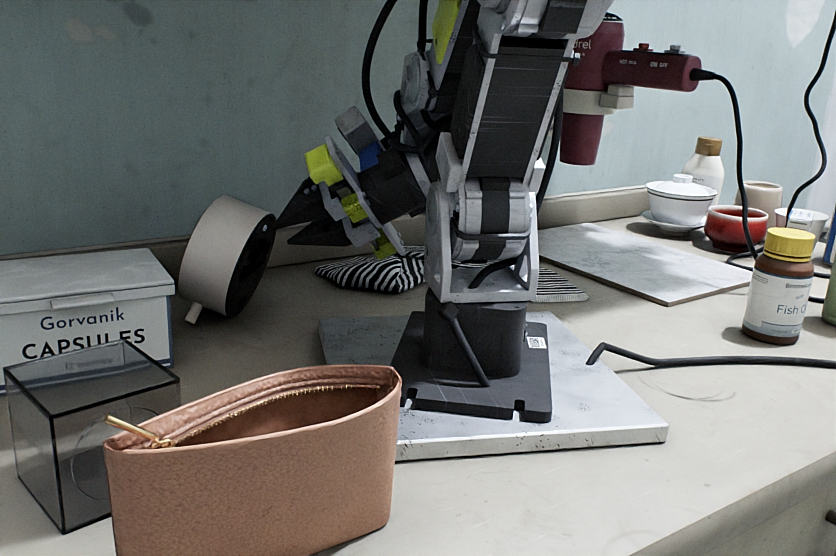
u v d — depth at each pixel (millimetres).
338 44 898
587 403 588
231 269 697
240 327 739
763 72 1388
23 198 755
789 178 1542
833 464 573
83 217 792
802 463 554
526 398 571
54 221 777
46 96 740
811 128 1534
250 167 880
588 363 656
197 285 709
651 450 557
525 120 539
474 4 551
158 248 830
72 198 781
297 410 441
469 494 493
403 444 520
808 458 560
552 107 535
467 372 605
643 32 1181
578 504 488
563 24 451
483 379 583
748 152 1434
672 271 963
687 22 1232
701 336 776
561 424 554
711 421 604
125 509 357
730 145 1396
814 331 805
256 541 398
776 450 565
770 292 750
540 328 707
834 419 617
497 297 597
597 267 964
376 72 937
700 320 820
